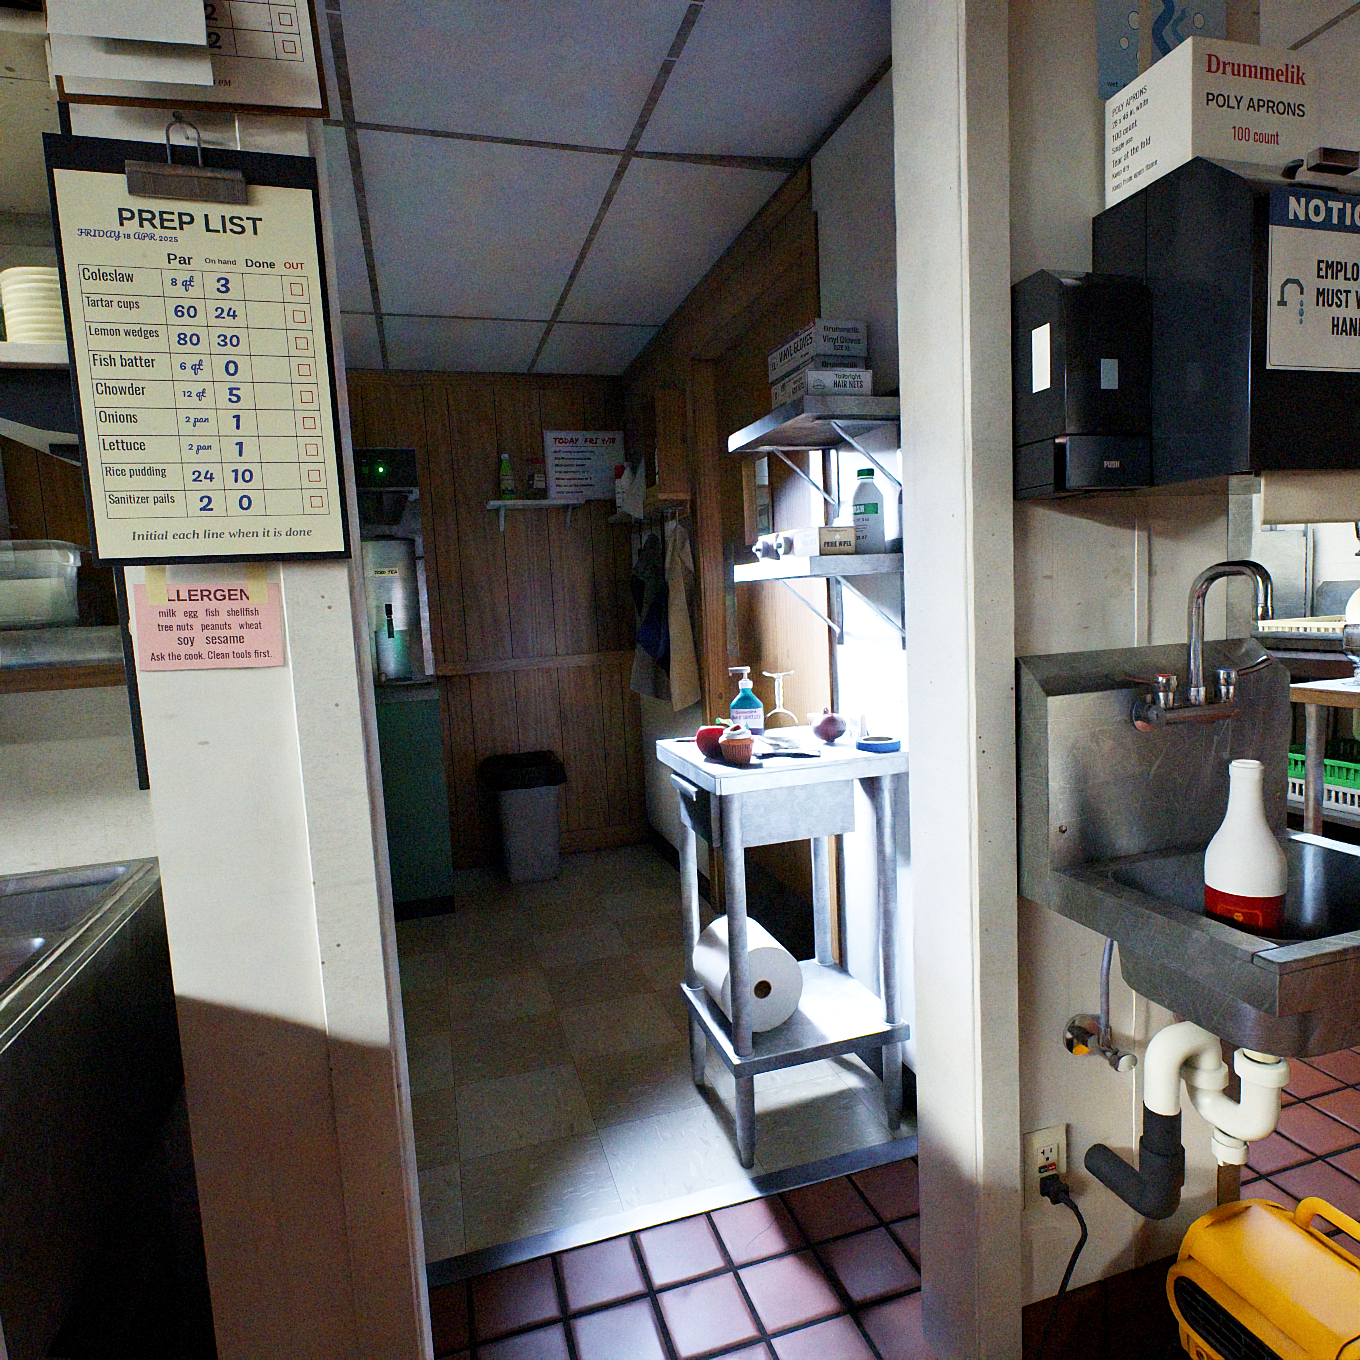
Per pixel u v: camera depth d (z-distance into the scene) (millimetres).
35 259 1136
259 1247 919
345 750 890
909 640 1242
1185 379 1001
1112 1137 1264
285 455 842
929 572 1180
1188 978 959
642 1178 1777
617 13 1508
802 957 2674
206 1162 896
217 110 804
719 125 1907
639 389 3723
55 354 792
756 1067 1753
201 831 867
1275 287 923
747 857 3084
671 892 3484
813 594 2397
